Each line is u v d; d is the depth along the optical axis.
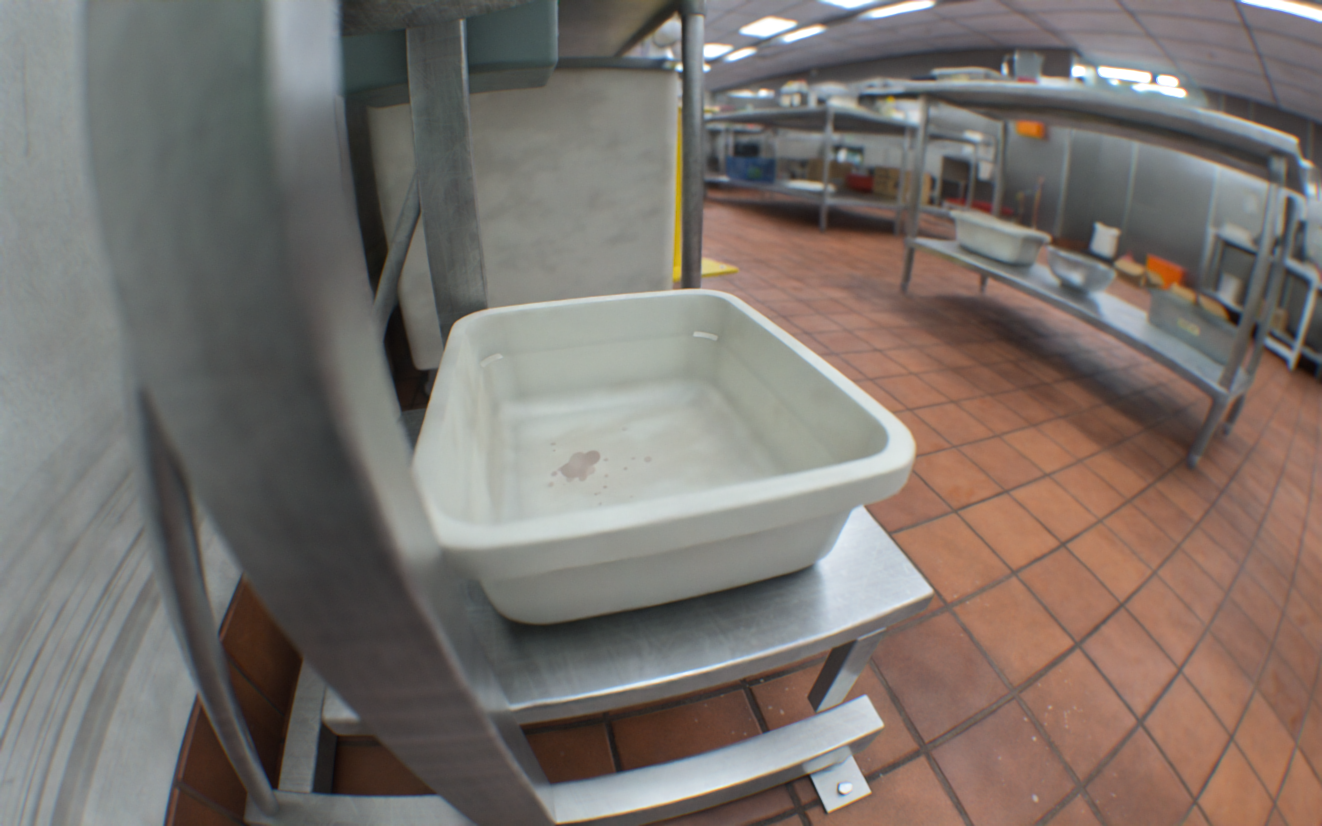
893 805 0.342
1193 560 0.494
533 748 0.428
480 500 0.343
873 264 2.326
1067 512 0.672
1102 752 0.306
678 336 0.550
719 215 3.762
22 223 0.135
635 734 0.445
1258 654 0.275
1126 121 0.818
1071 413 0.978
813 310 1.606
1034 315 1.726
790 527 0.283
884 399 1.053
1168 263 3.236
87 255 0.214
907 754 0.388
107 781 0.139
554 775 0.403
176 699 0.257
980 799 0.320
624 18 0.973
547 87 0.767
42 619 0.140
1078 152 3.724
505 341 0.509
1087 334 1.561
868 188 4.061
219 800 0.246
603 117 0.821
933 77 5.063
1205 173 2.353
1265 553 0.423
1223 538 0.507
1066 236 4.302
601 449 0.478
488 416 0.470
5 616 0.107
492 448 0.449
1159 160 2.927
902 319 1.556
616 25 1.037
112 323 0.255
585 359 0.536
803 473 0.250
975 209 4.875
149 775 0.185
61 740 0.116
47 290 0.173
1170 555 0.523
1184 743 0.253
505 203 0.868
